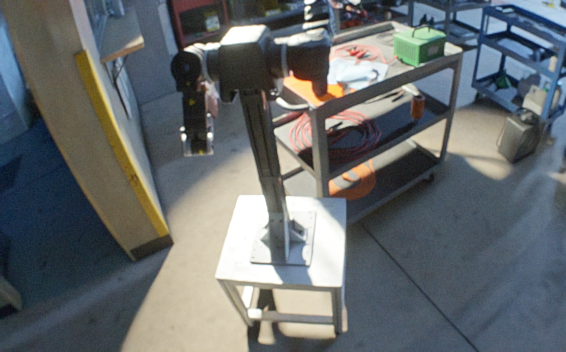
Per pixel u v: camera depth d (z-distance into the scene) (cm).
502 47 226.4
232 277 116.1
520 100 254.3
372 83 128.8
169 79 316.3
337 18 249.8
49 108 108.9
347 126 170.8
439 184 208.8
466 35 361.0
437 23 388.4
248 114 90.9
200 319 150.5
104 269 171.4
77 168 130.0
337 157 155.1
